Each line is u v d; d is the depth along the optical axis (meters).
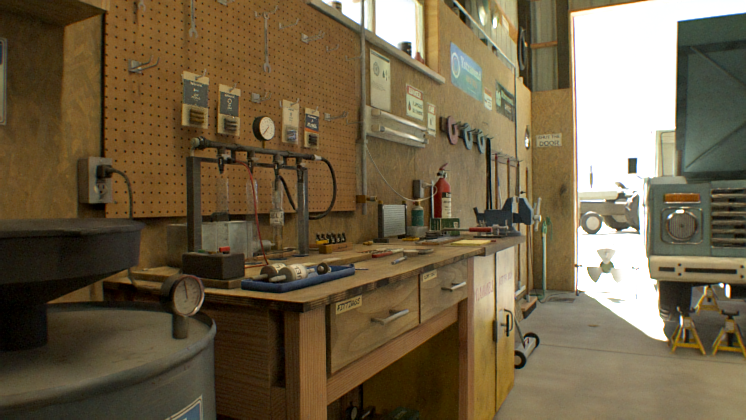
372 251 1.764
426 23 3.267
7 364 0.644
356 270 1.331
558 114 5.957
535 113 6.084
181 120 1.370
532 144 6.107
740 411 2.401
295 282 1.029
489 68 4.371
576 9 5.836
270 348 0.982
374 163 2.335
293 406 0.952
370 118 2.328
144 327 0.865
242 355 1.010
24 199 1.021
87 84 1.147
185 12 1.379
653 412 2.447
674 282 3.719
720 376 2.908
